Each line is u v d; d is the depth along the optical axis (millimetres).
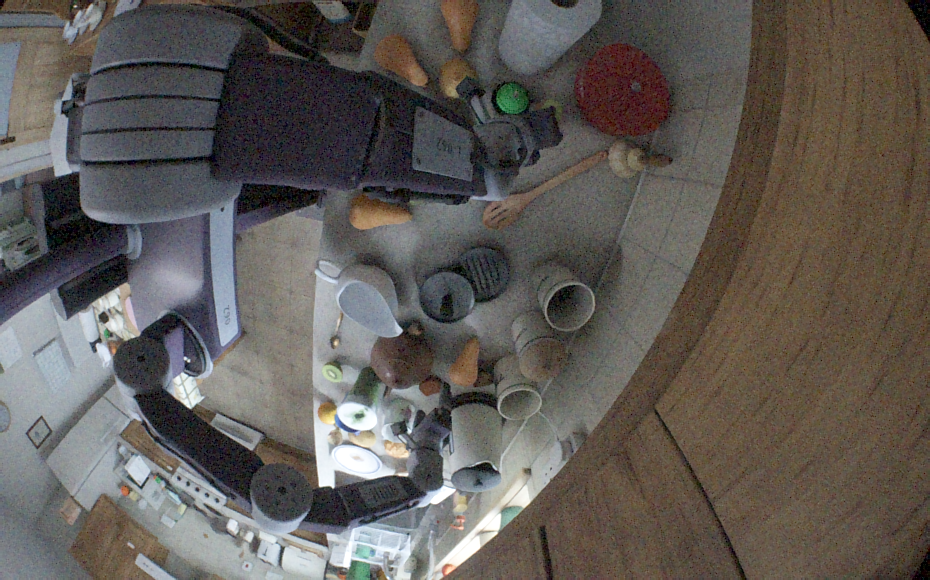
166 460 1488
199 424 290
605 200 555
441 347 707
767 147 52
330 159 112
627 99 399
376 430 843
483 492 941
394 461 912
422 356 615
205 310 349
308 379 1942
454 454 635
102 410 1355
